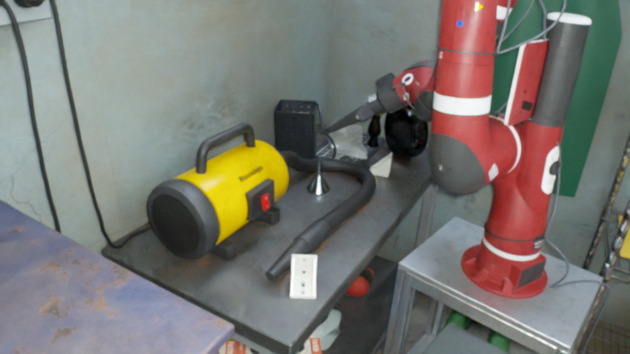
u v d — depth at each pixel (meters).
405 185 1.337
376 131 1.545
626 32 1.230
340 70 1.738
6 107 0.750
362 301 1.619
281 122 1.360
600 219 1.419
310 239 0.999
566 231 1.526
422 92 1.101
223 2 1.154
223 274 0.945
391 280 1.729
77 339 0.418
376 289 1.680
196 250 0.908
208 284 0.914
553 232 1.550
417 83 1.166
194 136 1.194
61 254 0.533
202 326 0.445
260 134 1.460
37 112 0.803
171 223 0.917
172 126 1.115
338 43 1.700
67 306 0.456
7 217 0.596
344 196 1.263
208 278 0.931
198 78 1.150
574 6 1.232
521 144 0.955
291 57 1.500
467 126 0.838
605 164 1.387
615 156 1.363
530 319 0.969
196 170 0.936
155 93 1.040
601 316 1.565
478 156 0.864
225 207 0.920
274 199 1.051
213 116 1.239
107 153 0.965
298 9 1.461
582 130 1.339
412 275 1.125
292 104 1.456
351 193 1.280
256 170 1.013
